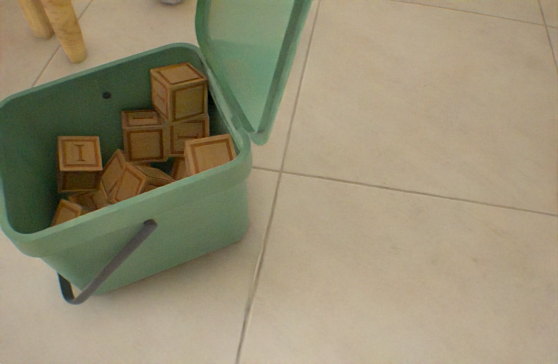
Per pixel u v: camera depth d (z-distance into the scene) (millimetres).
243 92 468
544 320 558
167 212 471
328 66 802
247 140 469
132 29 857
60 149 549
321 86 775
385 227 631
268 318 561
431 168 685
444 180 674
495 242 619
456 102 760
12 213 442
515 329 552
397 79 787
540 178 677
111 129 600
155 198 435
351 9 893
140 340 544
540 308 567
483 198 657
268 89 400
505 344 542
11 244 610
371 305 571
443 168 686
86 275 505
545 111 753
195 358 533
